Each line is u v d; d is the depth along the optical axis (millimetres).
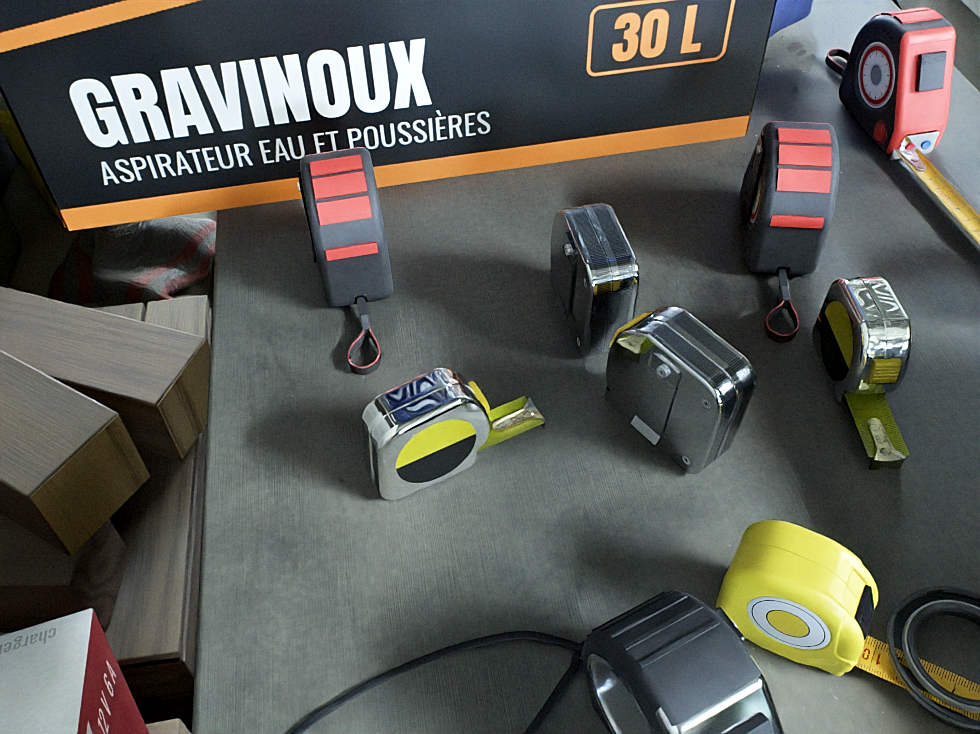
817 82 639
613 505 412
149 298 1329
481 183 570
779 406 448
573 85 542
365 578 390
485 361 472
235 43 482
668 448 423
